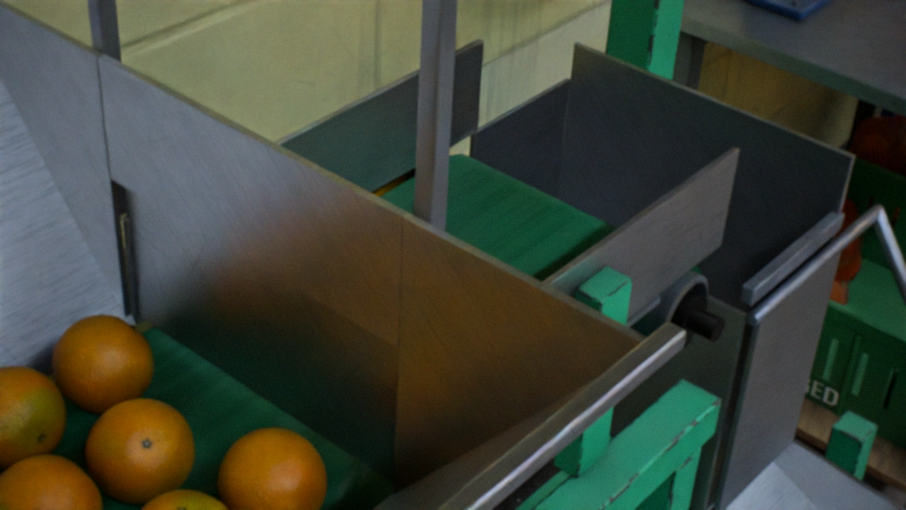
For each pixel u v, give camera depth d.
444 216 0.796
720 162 1.108
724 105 1.318
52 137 1.010
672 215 1.078
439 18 0.718
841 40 1.814
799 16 1.848
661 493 1.177
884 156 2.439
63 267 1.028
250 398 1.006
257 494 0.860
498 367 0.792
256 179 0.868
